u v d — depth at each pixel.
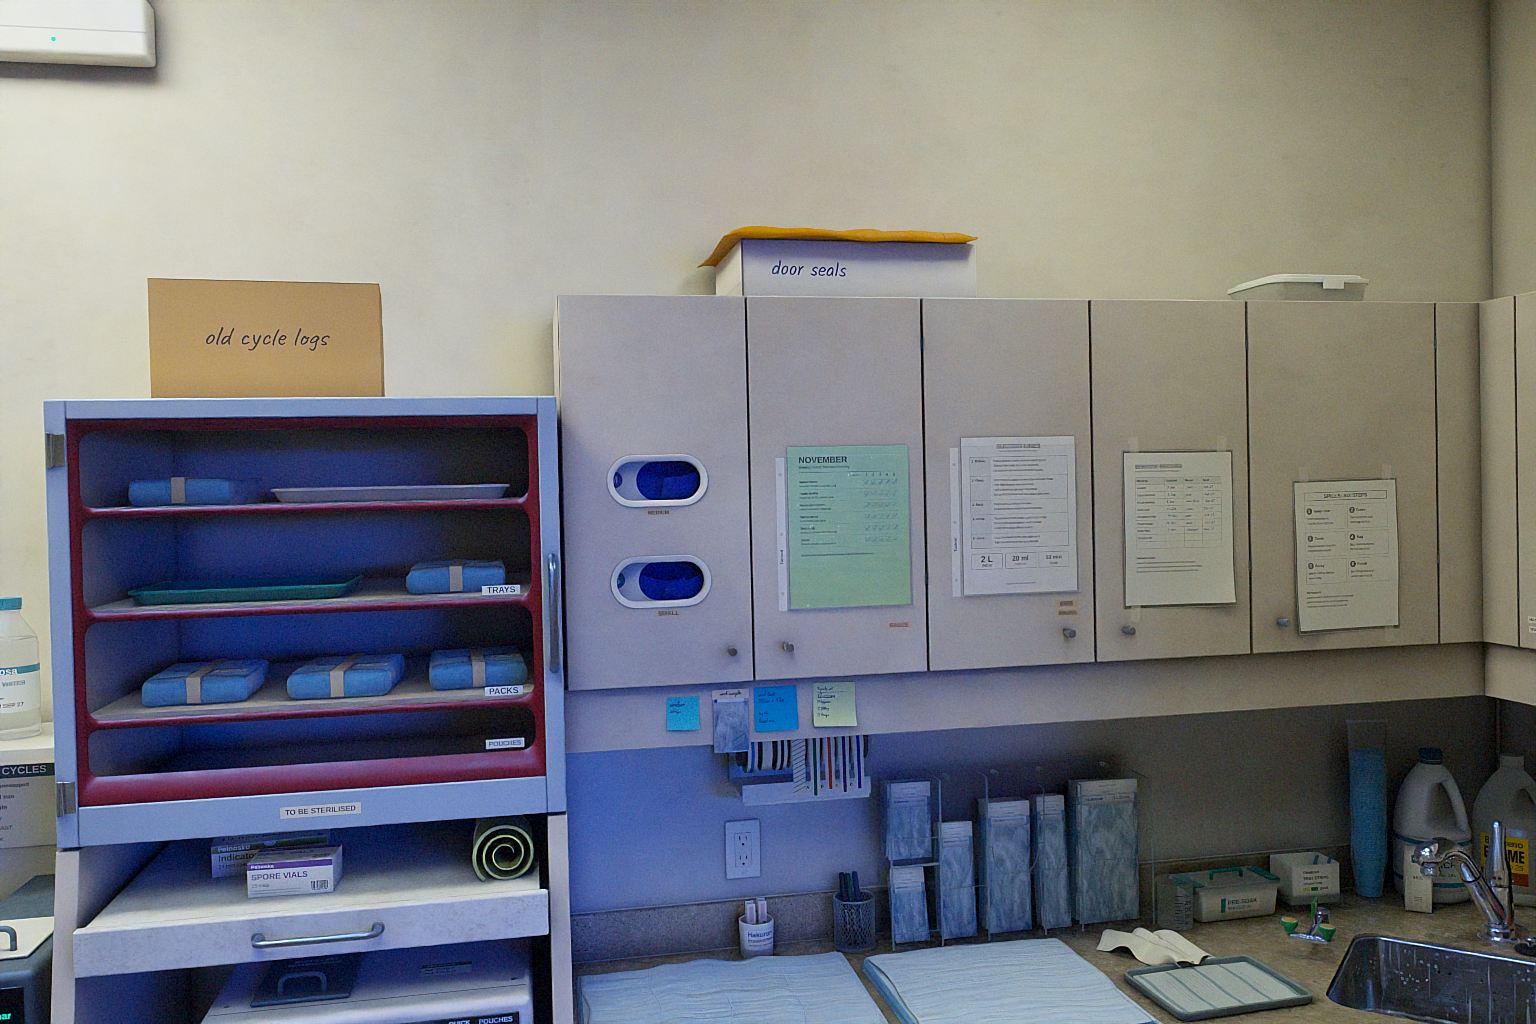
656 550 2.070
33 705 2.057
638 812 2.407
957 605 2.177
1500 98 2.742
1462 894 2.580
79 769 1.698
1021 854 2.475
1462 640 2.383
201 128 2.235
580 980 2.259
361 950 1.729
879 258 2.180
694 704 2.106
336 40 2.279
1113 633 2.237
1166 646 2.259
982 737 2.547
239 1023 1.704
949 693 2.197
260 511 1.741
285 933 1.709
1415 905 2.542
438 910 1.749
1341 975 2.273
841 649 2.136
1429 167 2.740
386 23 2.296
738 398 2.095
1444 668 2.398
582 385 2.043
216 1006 1.762
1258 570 2.294
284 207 2.265
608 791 2.395
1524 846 2.549
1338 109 2.694
